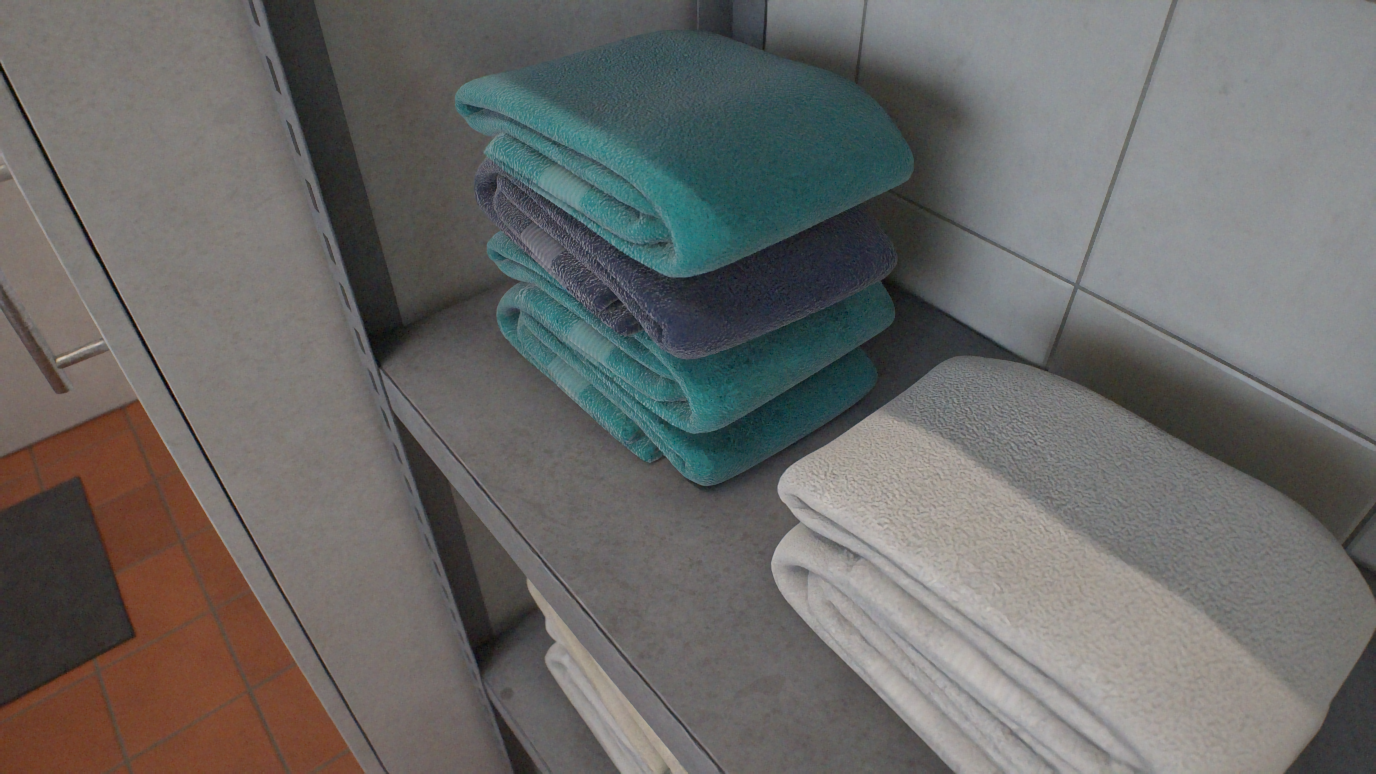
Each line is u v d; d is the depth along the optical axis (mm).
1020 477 384
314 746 1348
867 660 401
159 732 1361
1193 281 478
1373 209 390
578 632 470
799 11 623
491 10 556
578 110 436
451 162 597
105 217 471
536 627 919
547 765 806
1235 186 437
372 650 815
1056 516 367
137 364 528
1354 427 440
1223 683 305
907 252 644
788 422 517
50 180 444
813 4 609
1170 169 461
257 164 511
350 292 546
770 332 472
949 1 523
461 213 624
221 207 510
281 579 695
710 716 401
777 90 440
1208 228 458
